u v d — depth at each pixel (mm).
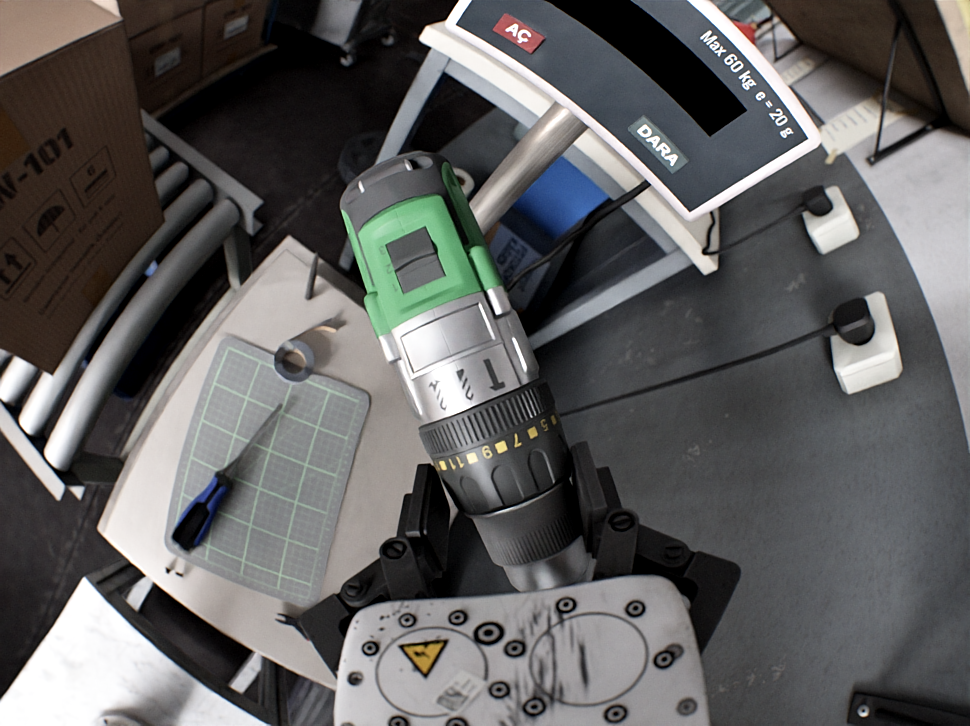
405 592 112
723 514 353
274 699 396
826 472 262
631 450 563
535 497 145
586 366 854
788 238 479
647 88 177
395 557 127
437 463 155
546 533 146
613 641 78
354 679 80
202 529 340
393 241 146
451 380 144
